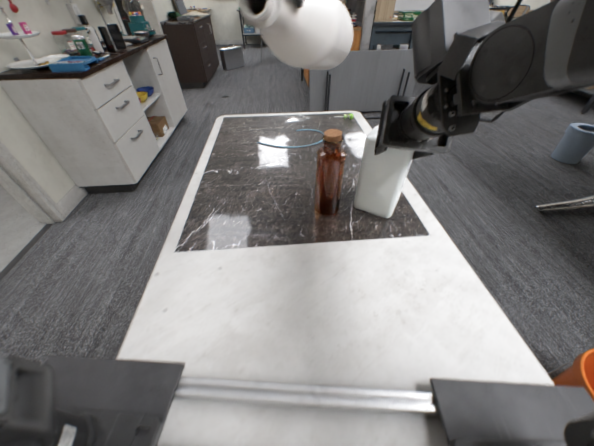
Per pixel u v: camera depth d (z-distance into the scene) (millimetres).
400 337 375
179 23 3262
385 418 305
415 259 482
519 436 272
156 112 2402
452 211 1689
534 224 1593
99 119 1488
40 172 1519
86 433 260
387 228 543
